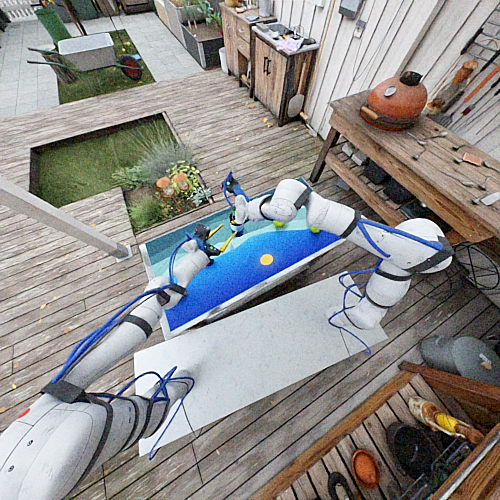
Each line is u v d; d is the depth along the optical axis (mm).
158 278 497
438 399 1173
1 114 2942
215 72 3624
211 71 3643
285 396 1346
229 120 2899
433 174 1153
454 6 1217
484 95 1261
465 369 1171
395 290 472
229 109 3045
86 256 1839
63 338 1509
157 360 843
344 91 2099
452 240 1222
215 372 823
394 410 1148
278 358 849
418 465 1003
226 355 853
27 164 2428
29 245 1891
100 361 315
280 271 931
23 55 3930
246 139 2688
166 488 1139
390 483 1007
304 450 1219
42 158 2680
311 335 893
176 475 1164
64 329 1539
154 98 3180
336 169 1867
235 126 2829
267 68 2405
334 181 2318
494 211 1025
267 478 1161
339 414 1303
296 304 958
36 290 1685
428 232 346
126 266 1794
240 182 2302
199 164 2446
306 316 932
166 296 476
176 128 2799
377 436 1093
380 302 525
